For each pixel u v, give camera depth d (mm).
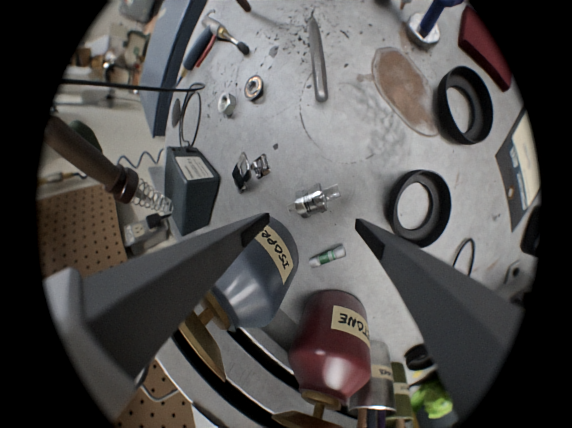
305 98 131
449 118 57
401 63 74
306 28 102
